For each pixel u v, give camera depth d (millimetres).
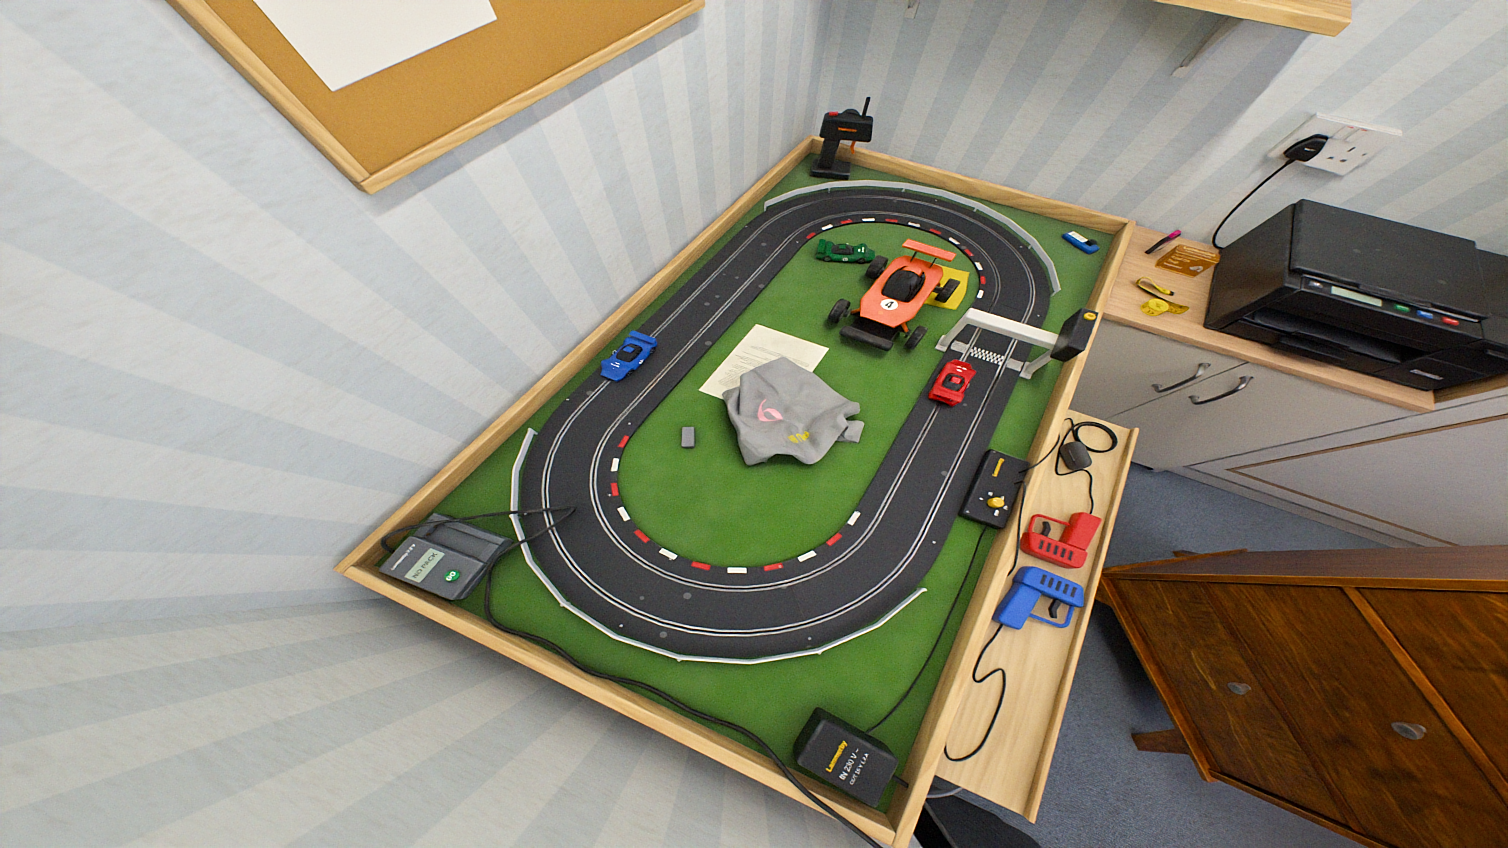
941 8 921
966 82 1022
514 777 479
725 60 775
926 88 1064
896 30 984
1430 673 661
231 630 525
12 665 361
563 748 571
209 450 444
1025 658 675
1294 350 928
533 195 598
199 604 523
